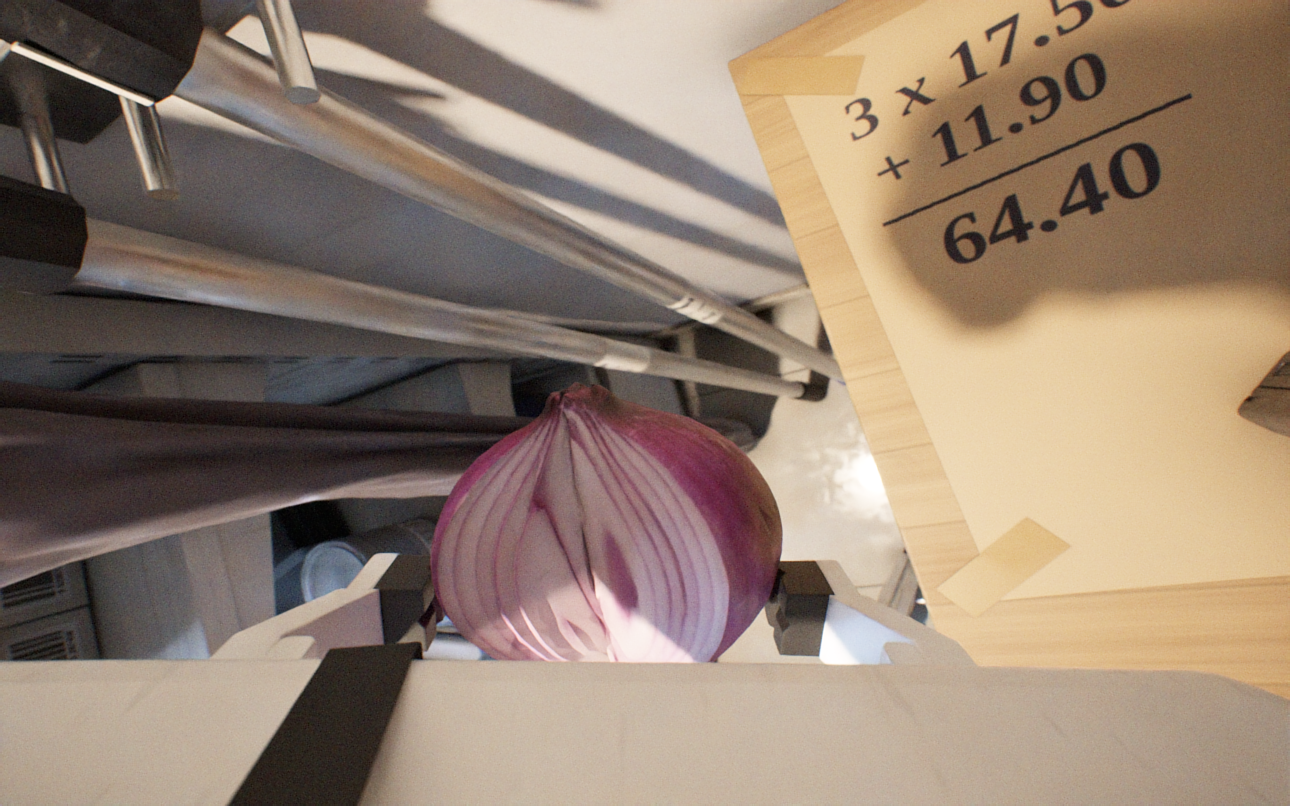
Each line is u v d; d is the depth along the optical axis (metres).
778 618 0.135
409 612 0.127
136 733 0.078
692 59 0.332
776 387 0.875
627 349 0.541
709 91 0.367
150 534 0.323
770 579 0.122
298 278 0.294
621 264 0.407
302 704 0.080
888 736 0.081
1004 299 0.268
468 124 0.345
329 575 0.689
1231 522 0.239
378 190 0.396
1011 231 0.265
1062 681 0.093
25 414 0.268
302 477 0.385
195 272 0.257
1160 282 0.244
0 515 0.256
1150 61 0.242
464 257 0.549
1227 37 0.232
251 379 0.545
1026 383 0.266
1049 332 0.261
